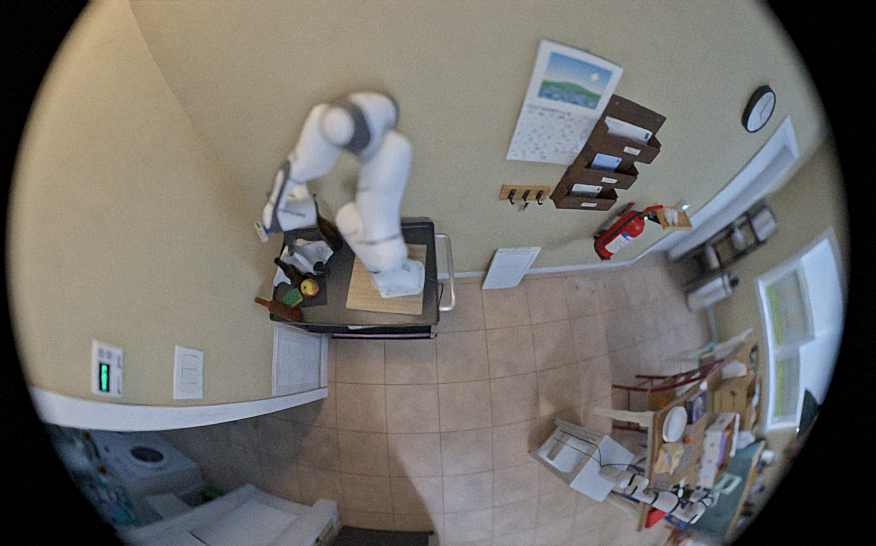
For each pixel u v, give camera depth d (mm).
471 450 1299
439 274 1790
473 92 547
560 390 1464
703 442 488
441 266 1675
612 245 1135
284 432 1293
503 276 1686
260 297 923
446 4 325
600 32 318
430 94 553
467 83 522
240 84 414
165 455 689
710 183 720
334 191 898
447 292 1822
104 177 174
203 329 549
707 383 694
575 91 493
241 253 807
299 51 387
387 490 1142
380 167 467
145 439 690
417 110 600
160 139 342
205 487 826
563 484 1086
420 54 444
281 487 1049
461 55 447
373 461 1252
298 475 1132
